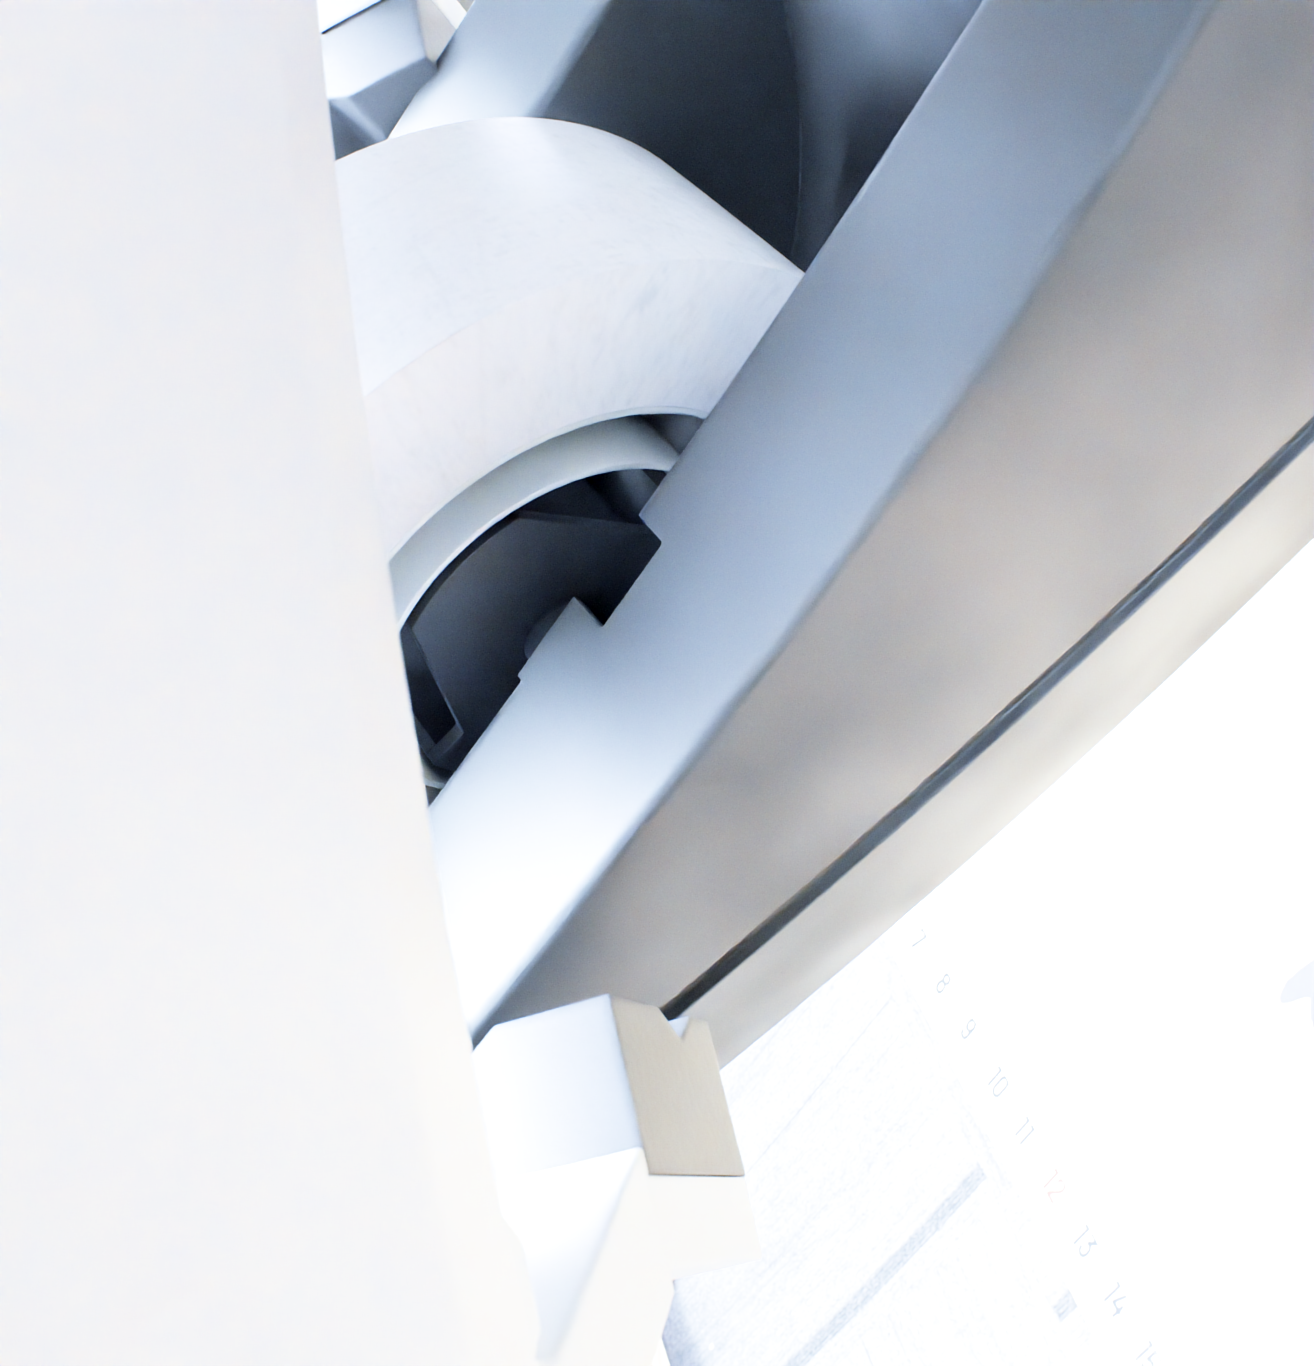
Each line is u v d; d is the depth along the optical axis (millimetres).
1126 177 72
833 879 101
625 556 99
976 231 76
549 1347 56
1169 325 80
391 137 108
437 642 94
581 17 96
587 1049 77
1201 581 102
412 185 86
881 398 80
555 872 90
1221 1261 418
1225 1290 412
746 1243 82
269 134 50
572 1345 57
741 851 93
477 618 95
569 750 91
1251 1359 394
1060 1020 514
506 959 92
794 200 118
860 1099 1906
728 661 85
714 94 106
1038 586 90
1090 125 72
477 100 102
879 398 80
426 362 78
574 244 82
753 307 89
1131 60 70
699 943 98
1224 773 481
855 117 106
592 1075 76
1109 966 503
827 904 104
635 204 88
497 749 94
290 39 55
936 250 78
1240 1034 440
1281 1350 386
